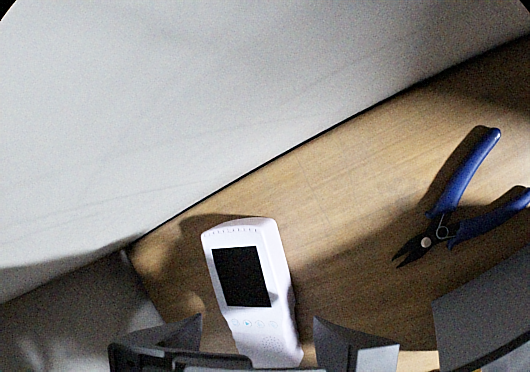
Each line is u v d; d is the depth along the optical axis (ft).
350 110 0.554
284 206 0.735
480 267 0.560
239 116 0.282
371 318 0.705
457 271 0.588
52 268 0.552
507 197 0.502
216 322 0.927
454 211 0.547
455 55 0.397
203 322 0.953
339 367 0.389
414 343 0.667
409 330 0.667
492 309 0.420
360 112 0.644
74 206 0.261
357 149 0.633
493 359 0.310
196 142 0.296
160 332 0.398
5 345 0.522
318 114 0.455
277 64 0.198
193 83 0.168
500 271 0.500
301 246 0.741
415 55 0.316
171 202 0.611
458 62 0.479
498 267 0.518
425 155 0.572
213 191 0.812
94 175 0.220
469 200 0.547
